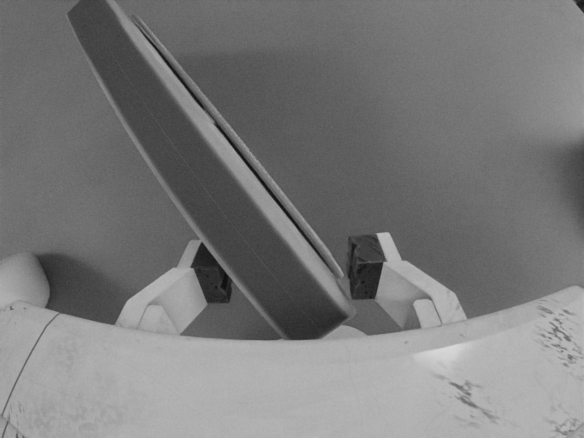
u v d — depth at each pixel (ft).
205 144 0.247
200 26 0.566
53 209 0.598
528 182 0.560
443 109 0.561
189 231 0.588
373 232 0.578
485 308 0.578
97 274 0.600
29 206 0.601
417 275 0.231
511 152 0.558
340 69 0.564
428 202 0.572
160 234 0.590
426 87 0.560
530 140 0.554
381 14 0.553
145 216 0.590
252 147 0.577
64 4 0.568
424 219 0.574
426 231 0.575
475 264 0.574
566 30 0.512
